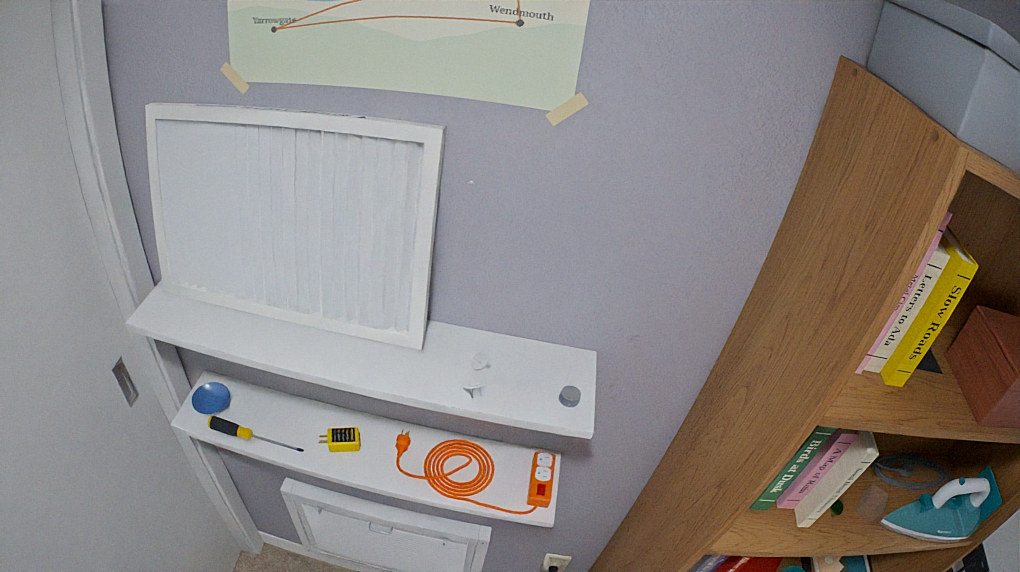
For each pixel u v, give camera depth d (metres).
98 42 0.633
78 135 0.694
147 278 0.941
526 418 0.778
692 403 0.948
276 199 0.768
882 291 0.427
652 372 0.914
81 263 0.800
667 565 0.841
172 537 1.200
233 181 0.766
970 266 0.459
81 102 0.655
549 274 0.822
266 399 1.087
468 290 0.864
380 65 0.655
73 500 0.798
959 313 0.695
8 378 0.623
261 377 1.095
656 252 0.769
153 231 0.890
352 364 0.817
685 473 0.887
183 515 1.263
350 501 1.334
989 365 0.534
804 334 0.578
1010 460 0.688
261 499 1.491
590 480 1.139
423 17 0.609
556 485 1.020
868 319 0.446
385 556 1.483
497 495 0.990
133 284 0.898
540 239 0.787
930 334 0.527
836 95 0.545
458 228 0.796
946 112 0.349
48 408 0.733
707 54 0.583
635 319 0.849
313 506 1.352
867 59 0.531
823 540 0.764
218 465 1.345
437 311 0.900
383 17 0.614
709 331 0.842
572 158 0.702
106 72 0.679
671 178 0.695
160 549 1.135
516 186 0.740
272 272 0.839
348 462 1.003
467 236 0.802
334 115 0.693
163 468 1.160
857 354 0.463
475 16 0.601
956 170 0.328
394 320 0.850
